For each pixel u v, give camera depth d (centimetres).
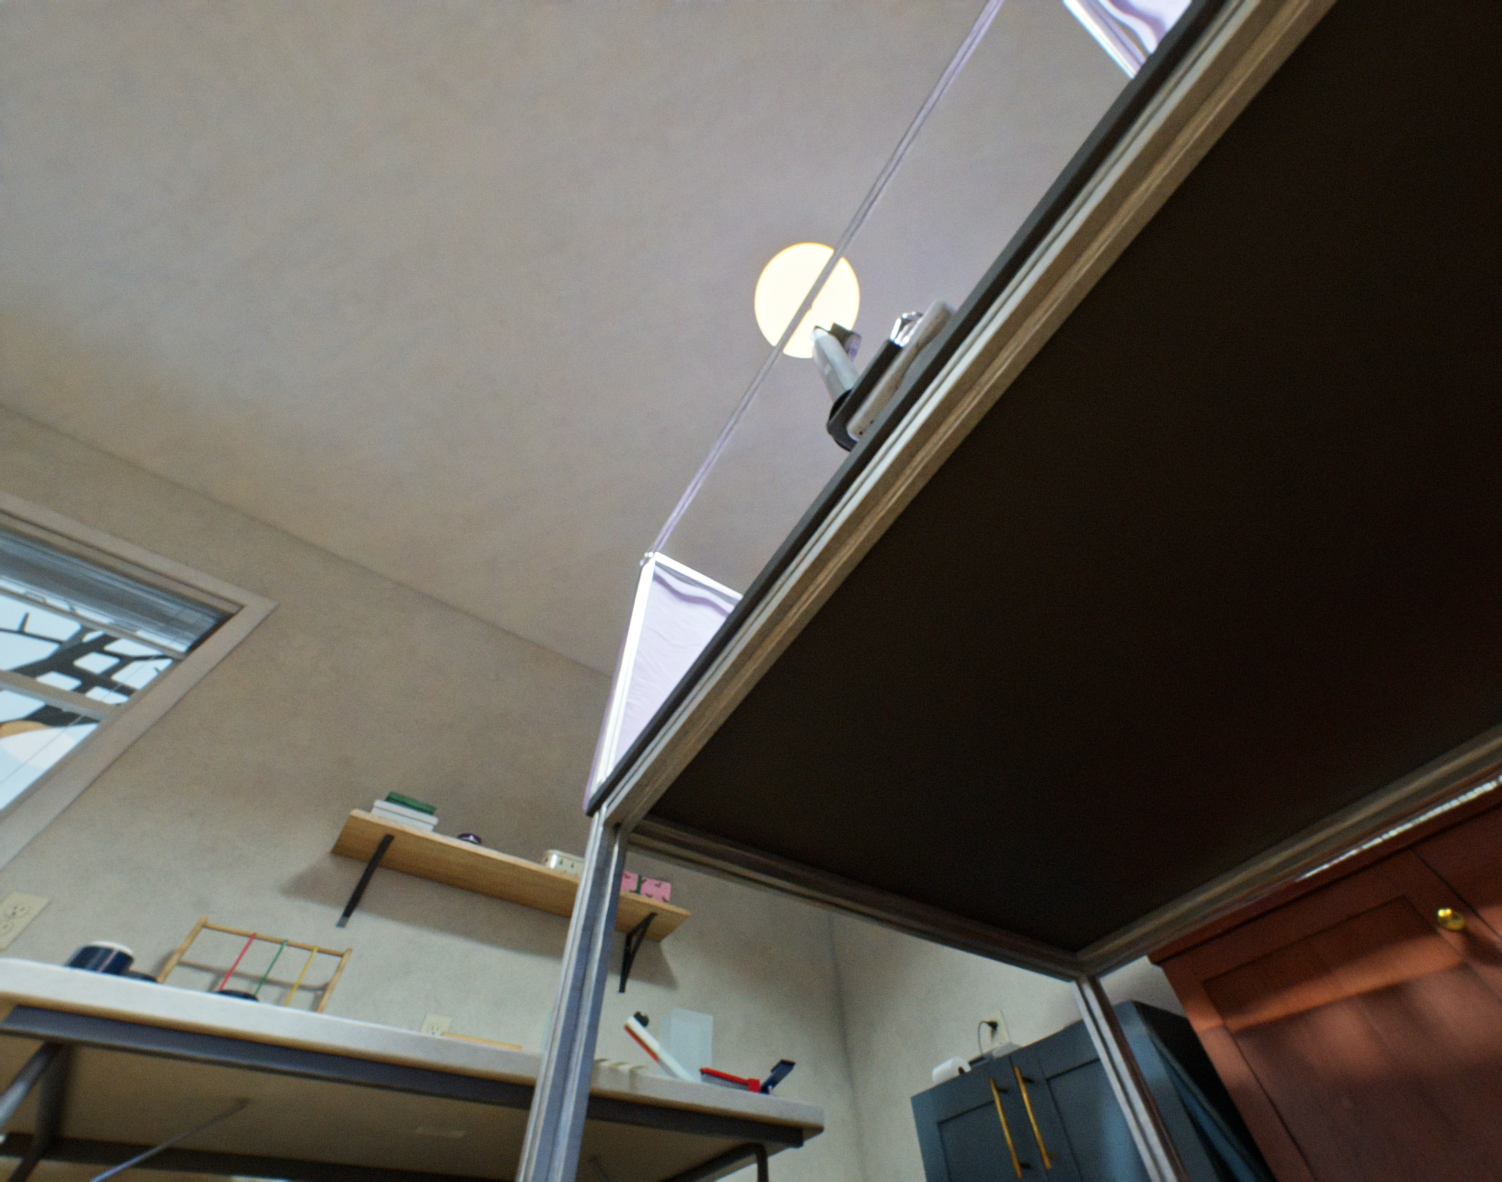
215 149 176.3
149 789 164.5
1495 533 67.1
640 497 247.0
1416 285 51.6
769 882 94.0
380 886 180.9
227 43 163.4
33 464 206.5
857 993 244.8
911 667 74.7
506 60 168.1
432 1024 165.0
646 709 114.1
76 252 189.2
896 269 203.1
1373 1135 92.5
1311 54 42.4
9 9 157.7
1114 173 43.0
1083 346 53.2
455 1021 169.0
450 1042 105.2
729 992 223.6
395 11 161.4
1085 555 66.2
